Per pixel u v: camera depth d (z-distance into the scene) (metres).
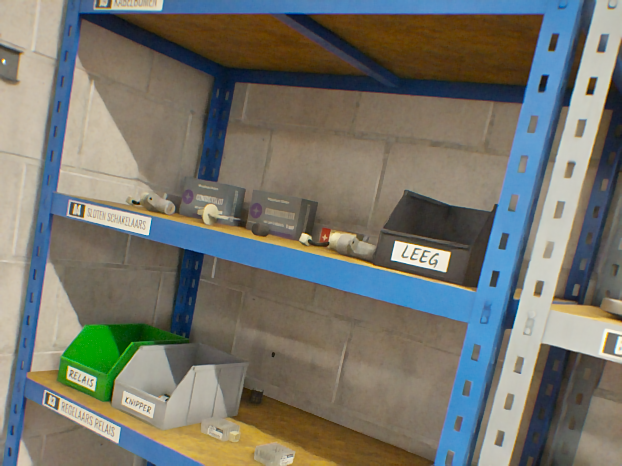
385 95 1.535
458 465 0.925
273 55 1.529
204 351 1.556
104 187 1.617
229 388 1.460
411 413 1.512
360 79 1.556
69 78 1.376
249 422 1.477
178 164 1.799
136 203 1.504
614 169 1.230
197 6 1.180
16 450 1.545
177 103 1.737
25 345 1.495
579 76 0.830
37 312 1.497
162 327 1.898
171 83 1.703
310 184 1.651
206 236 1.177
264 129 1.728
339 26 1.207
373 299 1.561
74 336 1.656
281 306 1.707
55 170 1.403
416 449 1.506
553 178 0.849
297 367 1.682
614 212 1.273
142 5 1.255
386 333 1.548
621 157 1.247
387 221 1.051
